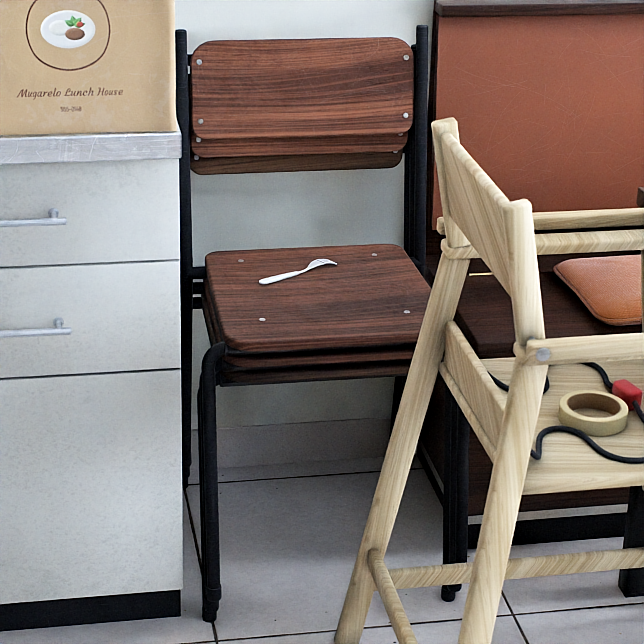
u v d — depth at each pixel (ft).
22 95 7.271
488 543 6.637
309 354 8.319
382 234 10.000
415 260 9.383
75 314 7.792
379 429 10.559
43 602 8.714
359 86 9.064
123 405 8.048
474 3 9.289
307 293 8.691
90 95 7.326
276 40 8.911
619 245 7.558
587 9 9.389
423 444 10.219
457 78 9.474
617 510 9.628
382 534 8.276
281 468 10.476
